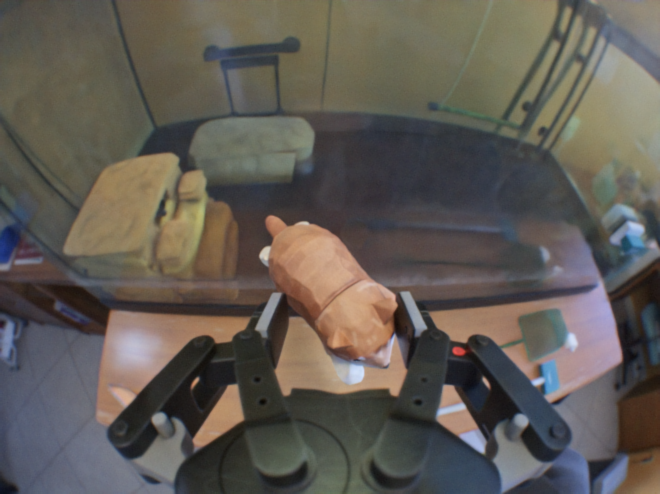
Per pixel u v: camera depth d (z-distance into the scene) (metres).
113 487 0.729
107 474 0.759
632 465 0.438
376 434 0.059
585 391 0.998
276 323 0.119
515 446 0.051
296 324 0.461
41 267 0.494
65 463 0.710
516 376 0.068
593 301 0.490
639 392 0.746
